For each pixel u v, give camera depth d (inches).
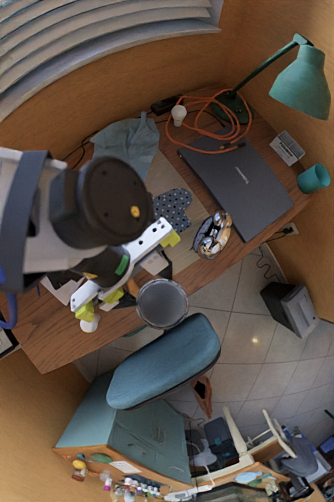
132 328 18.89
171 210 19.23
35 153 3.44
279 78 8.10
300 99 7.78
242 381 46.58
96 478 14.88
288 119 17.79
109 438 18.42
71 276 7.00
